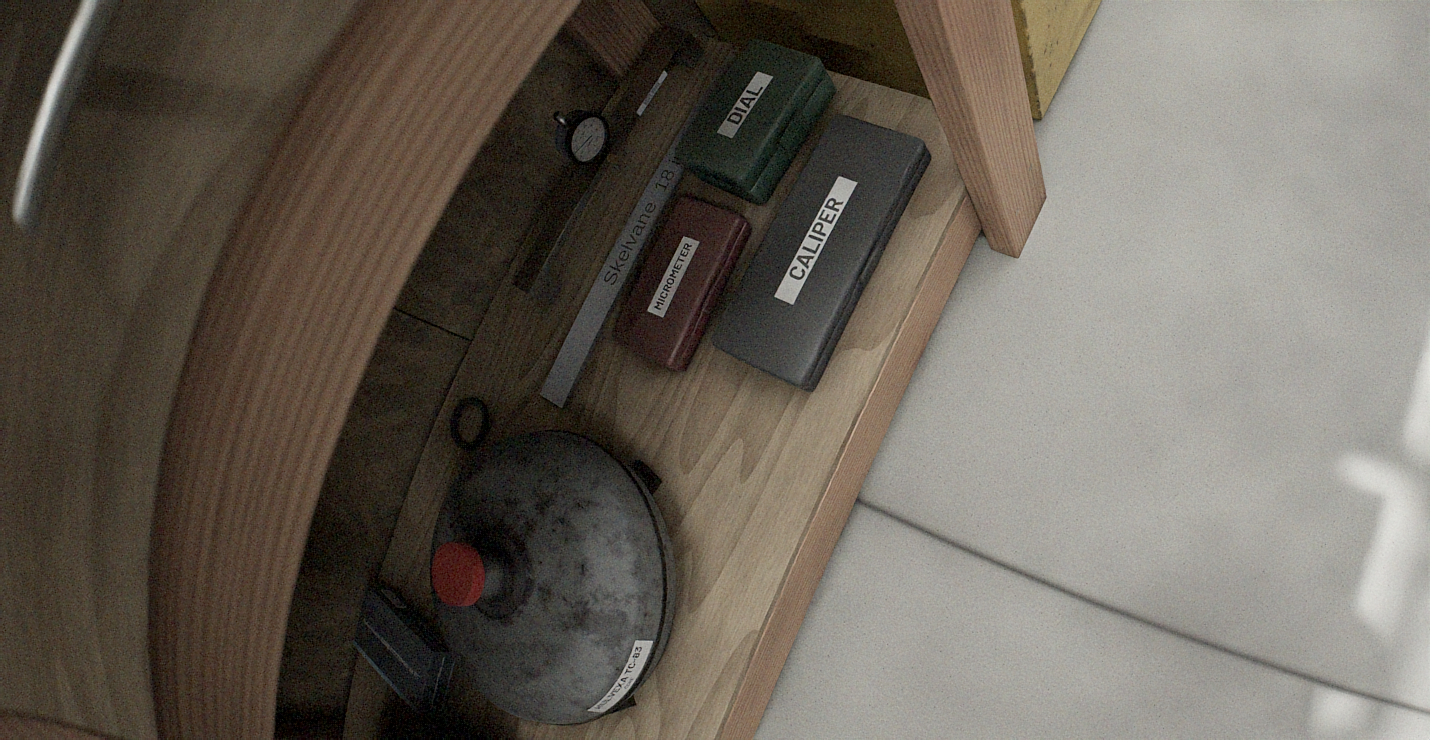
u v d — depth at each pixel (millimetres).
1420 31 964
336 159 165
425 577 615
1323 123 918
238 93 102
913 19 481
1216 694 692
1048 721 692
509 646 484
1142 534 757
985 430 808
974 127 599
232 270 134
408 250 203
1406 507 745
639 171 773
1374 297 832
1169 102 941
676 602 604
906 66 879
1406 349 807
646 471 638
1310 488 761
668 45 784
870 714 702
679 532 628
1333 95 932
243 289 139
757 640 595
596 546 522
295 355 163
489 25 207
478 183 699
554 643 486
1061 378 823
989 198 732
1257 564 737
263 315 148
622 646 507
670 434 662
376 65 169
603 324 705
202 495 125
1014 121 683
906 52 847
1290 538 744
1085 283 861
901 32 809
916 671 718
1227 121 926
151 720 58
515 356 702
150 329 86
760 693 631
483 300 753
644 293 680
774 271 677
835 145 721
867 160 712
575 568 509
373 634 552
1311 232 866
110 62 58
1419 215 865
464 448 660
